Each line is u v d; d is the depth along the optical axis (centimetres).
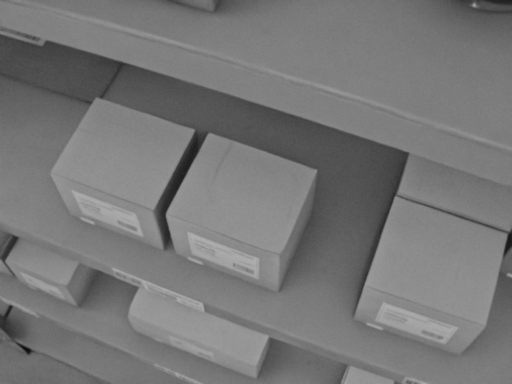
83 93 79.2
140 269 69.2
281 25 34.7
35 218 71.9
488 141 31.5
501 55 34.0
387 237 61.6
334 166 75.1
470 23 35.0
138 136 66.7
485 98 32.6
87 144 66.2
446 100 32.5
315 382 101.5
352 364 66.9
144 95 79.5
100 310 106.7
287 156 75.6
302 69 33.3
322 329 66.3
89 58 81.8
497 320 66.6
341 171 74.8
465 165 33.6
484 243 61.4
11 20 37.7
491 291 59.1
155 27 34.6
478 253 60.9
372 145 76.4
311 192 66.2
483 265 60.3
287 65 33.4
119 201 63.7
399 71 33.3
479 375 64.0
